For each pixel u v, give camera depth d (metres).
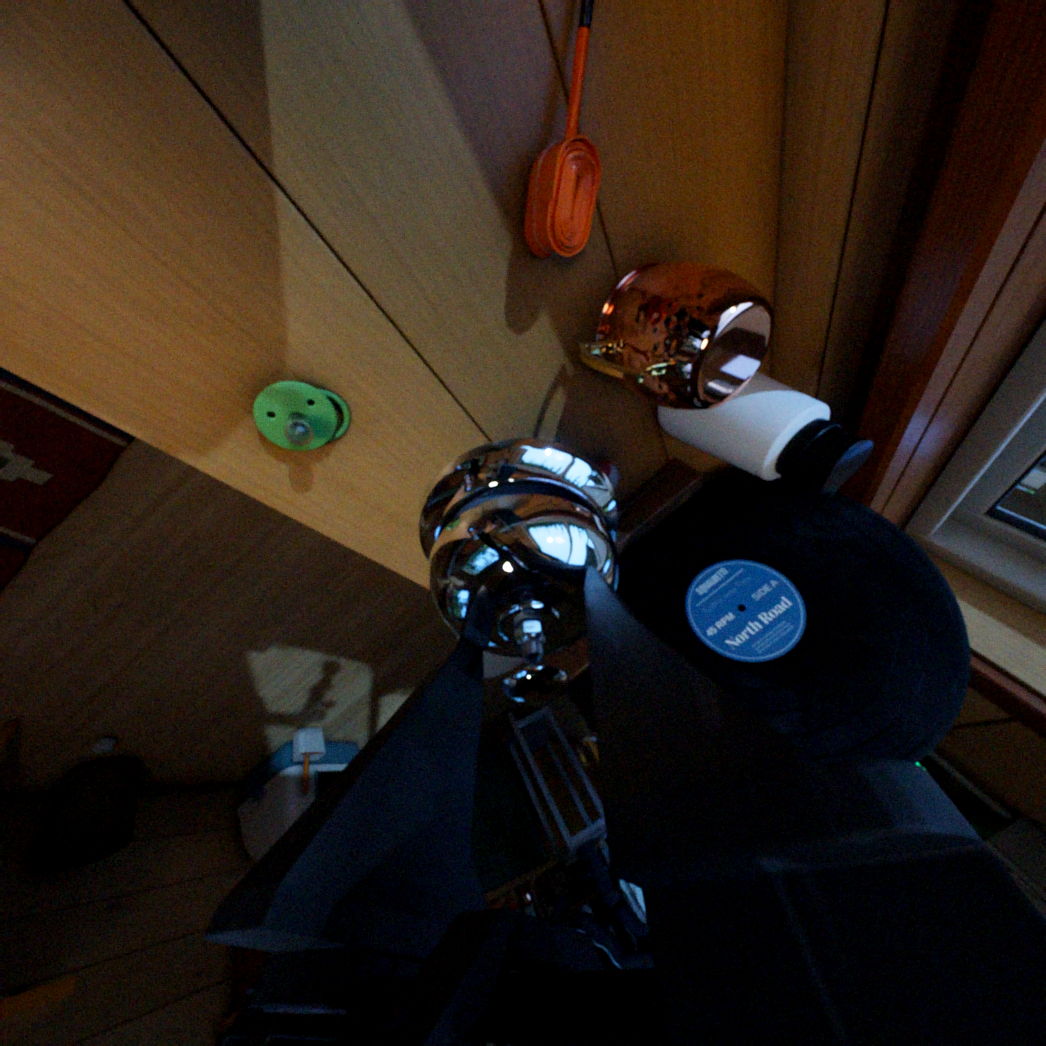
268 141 0.159
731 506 0.404
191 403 0.201
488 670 1.343
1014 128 0.159
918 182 0.211
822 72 0.223
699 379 0.232
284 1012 0.075
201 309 0.181
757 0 0.205
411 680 1.958
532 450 0.128
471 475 0.129
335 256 0.192
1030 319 0.274
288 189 0.170
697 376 0.231
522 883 2.245
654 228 0.257
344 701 1.801
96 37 0.128
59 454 0.784
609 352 0.270
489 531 0.109
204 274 0.174
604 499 0.139
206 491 0.959
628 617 0.072
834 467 0.255
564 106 0.196
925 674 0.287
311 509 0.270
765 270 0.324
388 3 0.151
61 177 0.142
